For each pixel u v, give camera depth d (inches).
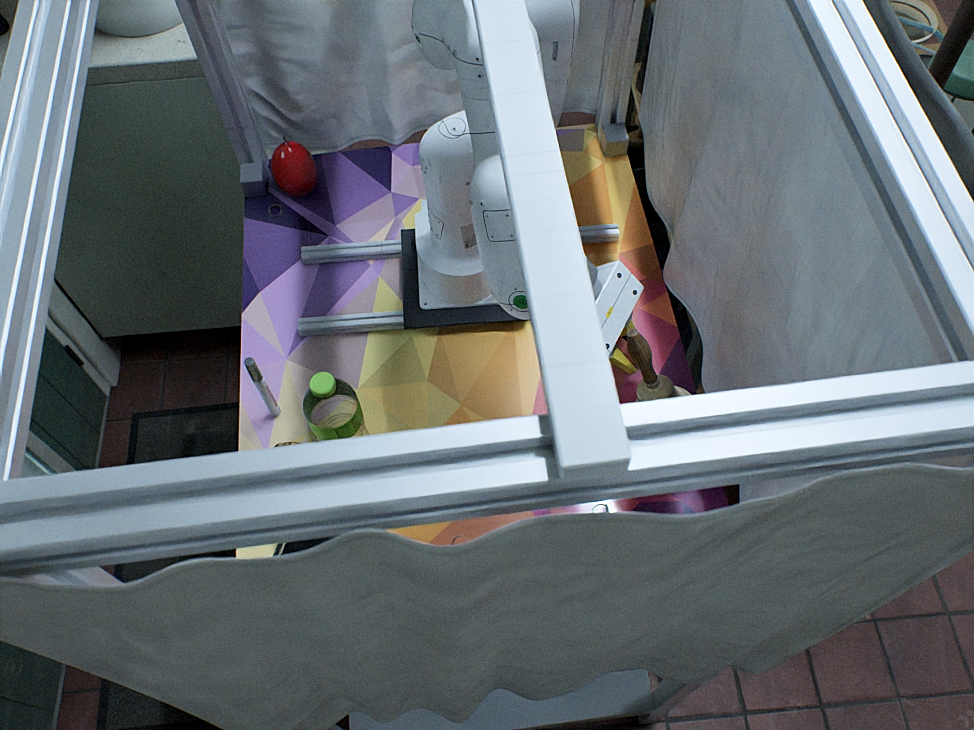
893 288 25.45
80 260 68.85
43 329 20.55
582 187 51.88
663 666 35.79
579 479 16.73
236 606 19.16
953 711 65.10
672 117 44.71
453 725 57.19
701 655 32.67
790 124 31.79
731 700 65.94
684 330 74.87
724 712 65.52
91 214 64.19
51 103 22.55
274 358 46.22
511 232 30.62
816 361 31.60
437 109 53.02
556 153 20.24
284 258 49.69
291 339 46.82
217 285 73.32
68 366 73.47
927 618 68.69
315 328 46.23
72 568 17.50
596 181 52.10
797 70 30.41
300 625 20.81
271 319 47.53
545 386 17.16
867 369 27.39
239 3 44.94
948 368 17.72
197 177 61.68
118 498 17.06
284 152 48.91
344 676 27.04
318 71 48.44
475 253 43.93
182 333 84.55
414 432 17.28
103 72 52.97
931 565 23.08
